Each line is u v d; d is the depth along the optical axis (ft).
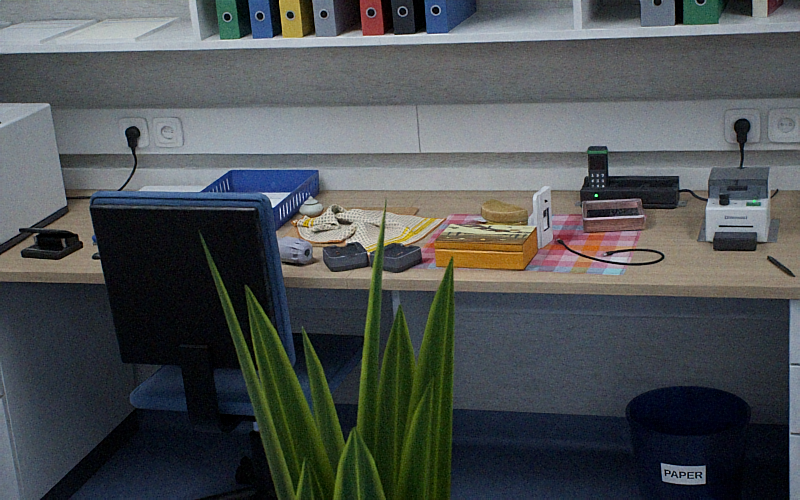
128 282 10.658
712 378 12.524
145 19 12.727
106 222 10.492
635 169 12.018
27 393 12.187
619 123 11.835
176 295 10.579
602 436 12.981
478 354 13.055
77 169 13.464
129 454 13.703
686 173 11.914
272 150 12.761
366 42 11.283
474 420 13.280
